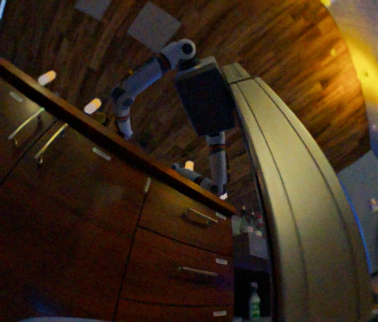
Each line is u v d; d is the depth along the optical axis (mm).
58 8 1183
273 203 181
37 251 255
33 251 247
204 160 2998
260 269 783
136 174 572
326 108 1885
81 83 2090
